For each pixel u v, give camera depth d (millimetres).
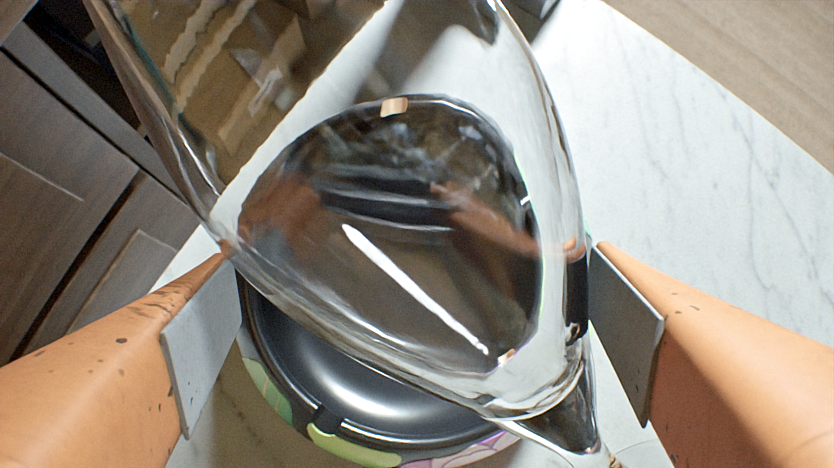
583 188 320
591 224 316
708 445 75
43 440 63
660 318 92
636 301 102
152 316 97
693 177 324
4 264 326
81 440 67
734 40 1206
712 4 1221
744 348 78
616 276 113
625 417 297
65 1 421
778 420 63
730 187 324
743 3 1228
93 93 352
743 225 320
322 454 288
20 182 302
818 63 1209
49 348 84
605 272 119
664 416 91
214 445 286
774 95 1184
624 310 108
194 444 286
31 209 325
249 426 289
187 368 101
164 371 93
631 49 338
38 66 294
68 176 346
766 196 324
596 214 317
